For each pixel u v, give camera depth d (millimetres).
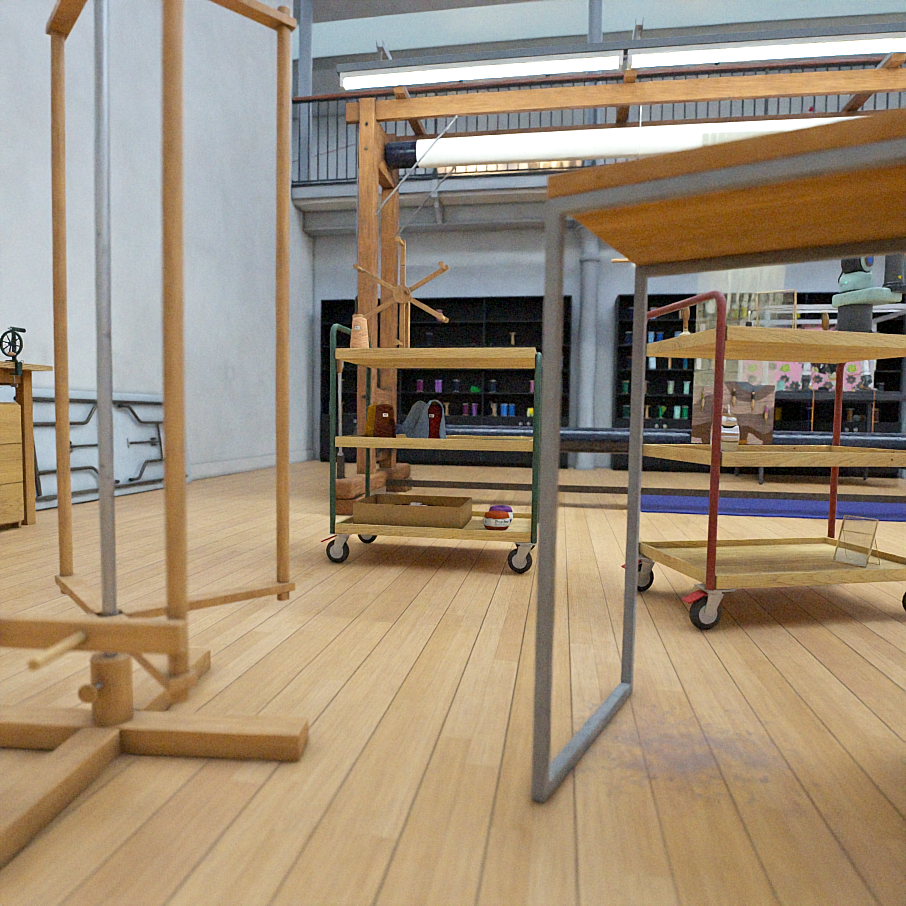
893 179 833
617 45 3353
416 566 2573
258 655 1596
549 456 960
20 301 3815
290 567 2521
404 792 1022
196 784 1031
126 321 4771
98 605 1179
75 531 3189
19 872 818
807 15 8803
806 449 2368
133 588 2178
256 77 6638
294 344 7805
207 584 2249
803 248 1182
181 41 824
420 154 4277
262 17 1262
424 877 831
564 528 3509
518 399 7946
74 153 4197
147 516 3689
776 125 3878
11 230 3732
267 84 6888
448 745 1172
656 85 3797
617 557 2792
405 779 1059
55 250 1332
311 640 1709
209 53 5748
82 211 4290
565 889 812
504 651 1651
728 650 1675
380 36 9550
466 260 7961
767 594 2222
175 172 827
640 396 1354
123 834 902
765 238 1124
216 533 3205
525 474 6799
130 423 4737
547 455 962
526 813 971
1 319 3686
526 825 942
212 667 1514
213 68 5823
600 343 7740
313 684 1430
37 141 3893
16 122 3734
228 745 1109
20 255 3803
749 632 1820
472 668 1536
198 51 5574
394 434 2631
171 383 843
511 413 7719
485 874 838
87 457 4263
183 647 853
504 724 1256
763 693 1410
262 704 1325
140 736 1114
